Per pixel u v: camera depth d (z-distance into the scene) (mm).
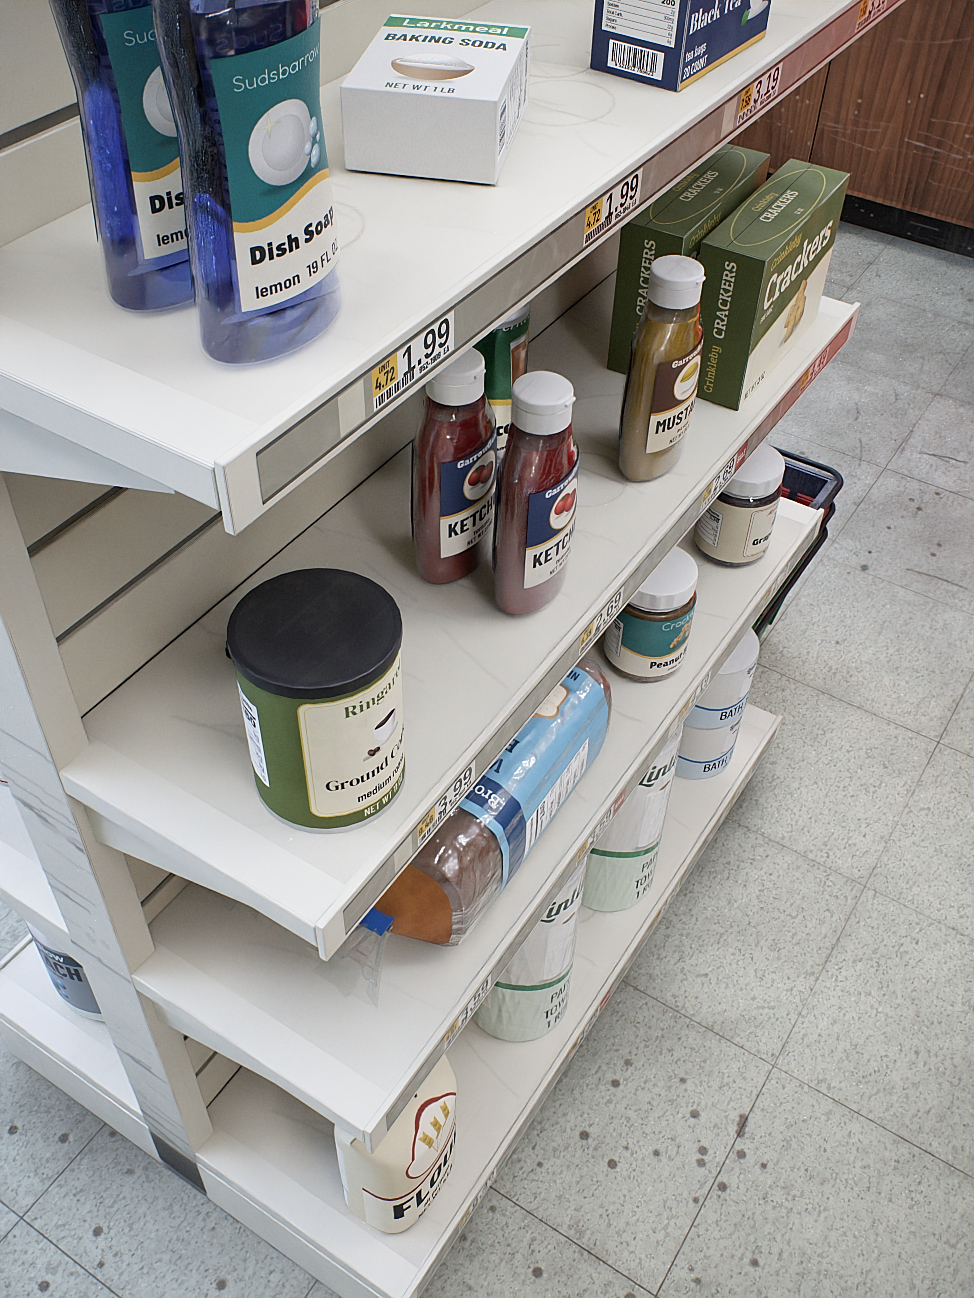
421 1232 1199
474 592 947
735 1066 1465
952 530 2185
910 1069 1468
